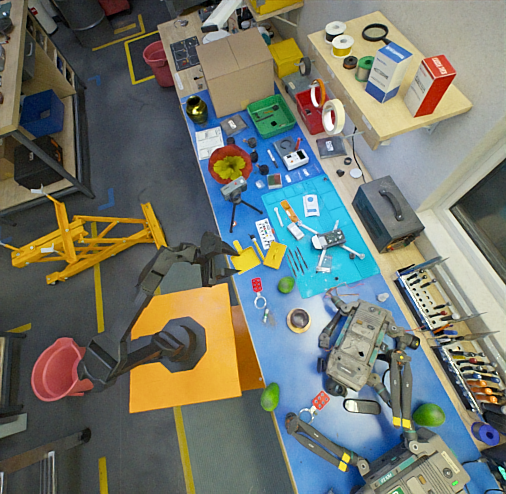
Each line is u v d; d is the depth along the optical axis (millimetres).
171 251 640
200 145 1480
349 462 759
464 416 868
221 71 1337
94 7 3133
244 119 1515
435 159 862
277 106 1506
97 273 2133
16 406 1767
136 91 2954
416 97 666
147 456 1601
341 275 1095
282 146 1373
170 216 2247
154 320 1094
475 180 832
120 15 3635
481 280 935
